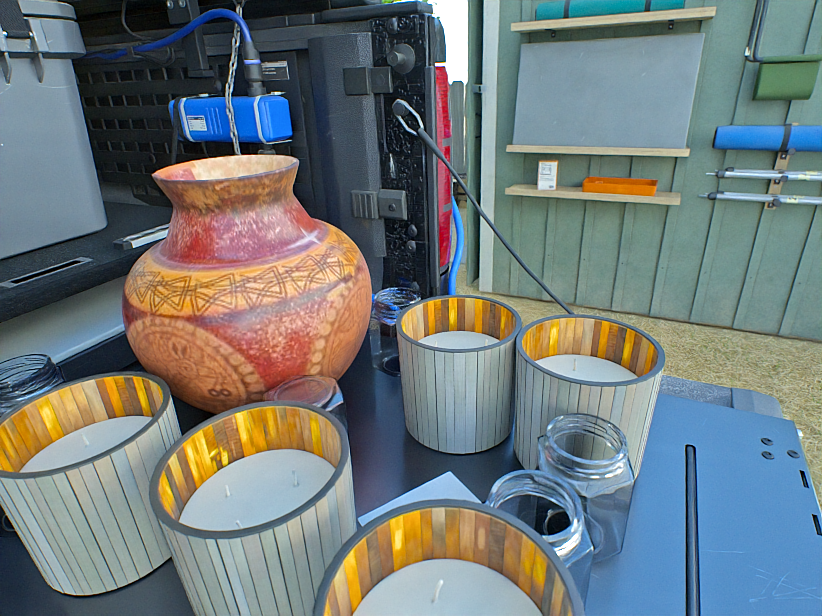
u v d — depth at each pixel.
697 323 2.706
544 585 0.271
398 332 0.498
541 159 2.705
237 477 0.384
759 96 2.103
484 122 2.743
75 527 0.356
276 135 0.899
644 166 2.499
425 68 0.765
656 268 2.667
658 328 2.660
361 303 0.530
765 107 2.197
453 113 5.237
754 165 2.298
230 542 0.283
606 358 0.517
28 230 0.674
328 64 0.825
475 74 2.748
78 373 0.624
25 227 0.670
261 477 0.383
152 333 0.458
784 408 1.994
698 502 0.445
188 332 0.445
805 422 1.932
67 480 0.339
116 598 0.384
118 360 0.669
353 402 0.602
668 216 2.528
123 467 0.360
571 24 2.225
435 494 0.464
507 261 3.031
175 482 0.349
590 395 0.407
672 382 0.754
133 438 0.362
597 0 2.204
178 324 0.446
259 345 0.454
